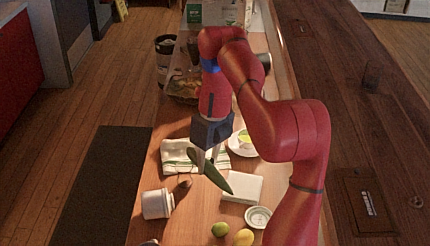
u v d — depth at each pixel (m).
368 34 1.764
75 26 3.576
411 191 0.949
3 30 2.538
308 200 0.548
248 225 1.211
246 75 0.610
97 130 2.854
